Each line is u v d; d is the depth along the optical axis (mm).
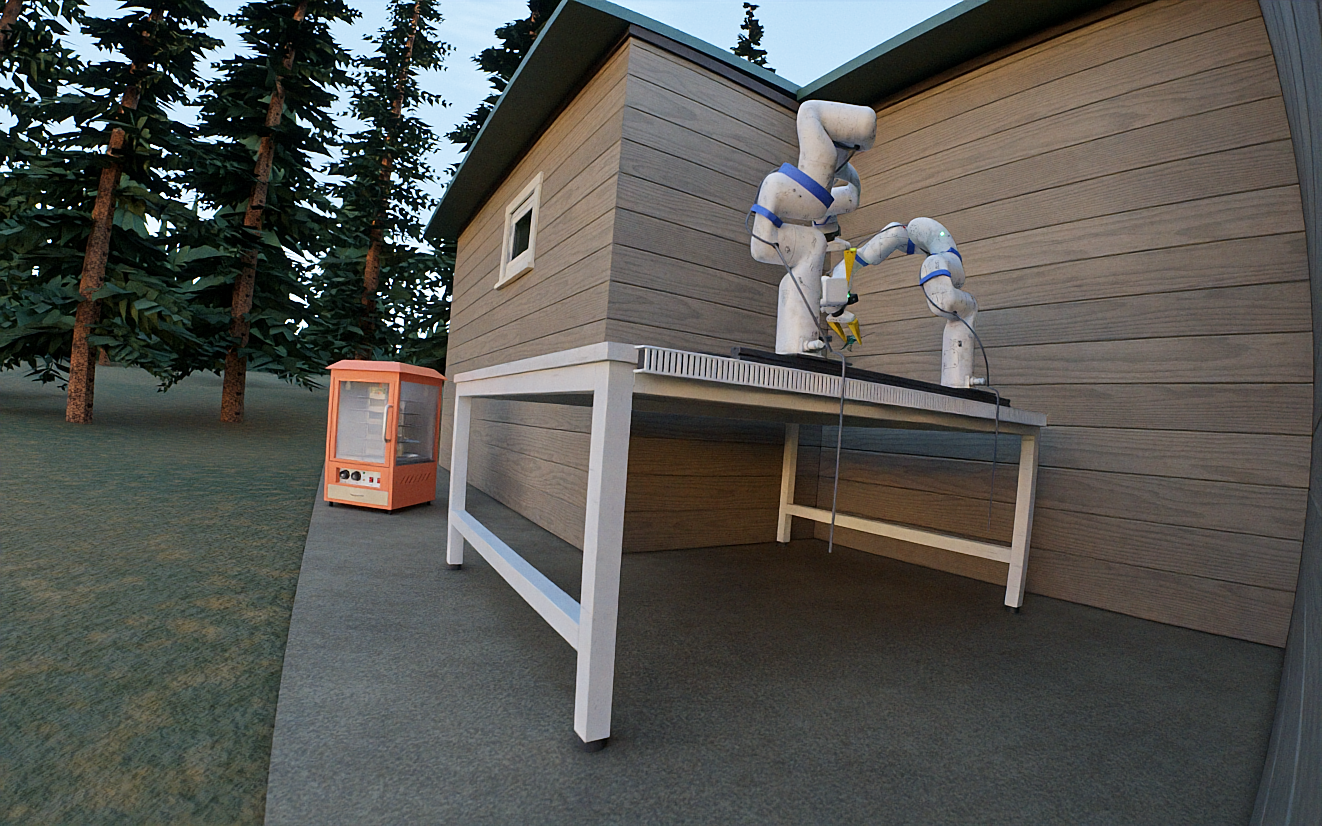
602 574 917
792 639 1533
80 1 6431
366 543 2207
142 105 5245
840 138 1152
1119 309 1809
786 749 958
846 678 1277
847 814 764
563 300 2856
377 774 772
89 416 5080
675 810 771
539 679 1187
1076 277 1955
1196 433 1562
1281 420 1322
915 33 2234
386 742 865
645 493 2520
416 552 2160
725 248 2713
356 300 13519
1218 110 1443
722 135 2685
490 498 3743
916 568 2457
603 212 2492
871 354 2848
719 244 2693
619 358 909
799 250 1197
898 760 914
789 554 2658
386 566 1920
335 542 2160
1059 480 1989
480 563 2101
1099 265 1873
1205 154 1505
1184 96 1540
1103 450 1848
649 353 904
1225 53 1383
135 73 4697
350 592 1598
